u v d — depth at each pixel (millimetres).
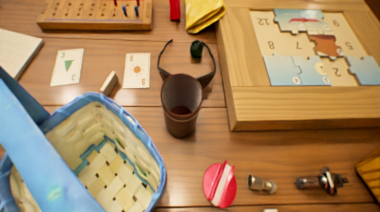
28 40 420
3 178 199
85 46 435
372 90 369
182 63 431
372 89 370
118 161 318
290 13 462
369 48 423
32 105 212
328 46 417
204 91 400
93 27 451
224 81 398
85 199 87
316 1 491
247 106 334
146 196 298
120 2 479
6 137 101
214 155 339
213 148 345
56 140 253
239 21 436
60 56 415
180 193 307
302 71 379
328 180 296
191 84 313
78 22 438
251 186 302
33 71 395
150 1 489
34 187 88
